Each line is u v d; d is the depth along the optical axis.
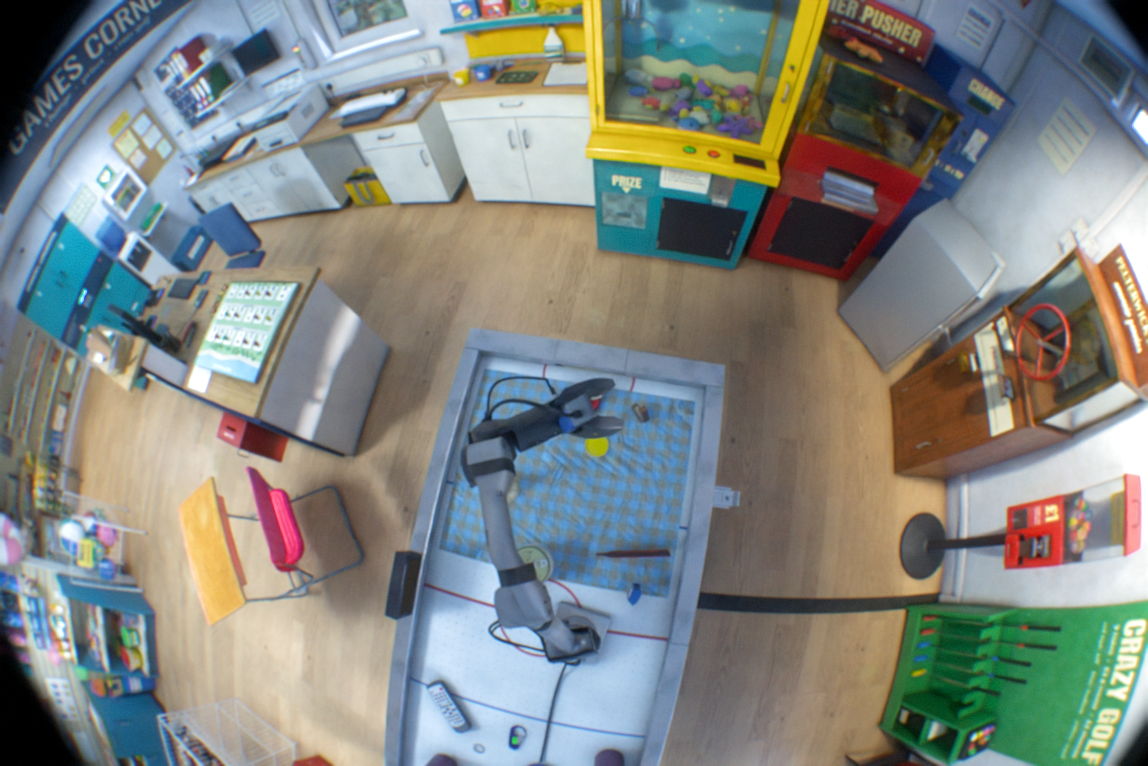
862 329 1.896
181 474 1.775
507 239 2.274
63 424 1.737
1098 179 0.450
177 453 1.834
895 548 1.548
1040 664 0.550
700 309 2.052
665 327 2.018
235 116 1.779
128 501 1.665
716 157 1.344
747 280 2.115
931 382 1.475
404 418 1.887
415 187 2.218
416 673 0.817
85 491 1.646
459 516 0.978
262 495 1.158
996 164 1.160
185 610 1.405
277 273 1.374
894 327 1.664
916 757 0.941
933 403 1.442
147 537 1.570
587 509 0.978
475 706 0.788
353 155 2.353
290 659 1.394
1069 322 0.797
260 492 1.154
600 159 1.560
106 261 1.291
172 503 1.691
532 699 0.799
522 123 1.714
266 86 1.598
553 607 0.891
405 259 2.268
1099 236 0.546
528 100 1.573
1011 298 1.223
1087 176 0.515
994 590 1.039
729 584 1.563
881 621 1.419
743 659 1.429
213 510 1.071
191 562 0.968
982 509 1.302
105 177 1.045
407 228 2.372
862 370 1.899
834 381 1.883
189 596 1.451
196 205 2.392
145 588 1.401
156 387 2.061
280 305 1.269
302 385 1.391
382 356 1.980
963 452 1.189
